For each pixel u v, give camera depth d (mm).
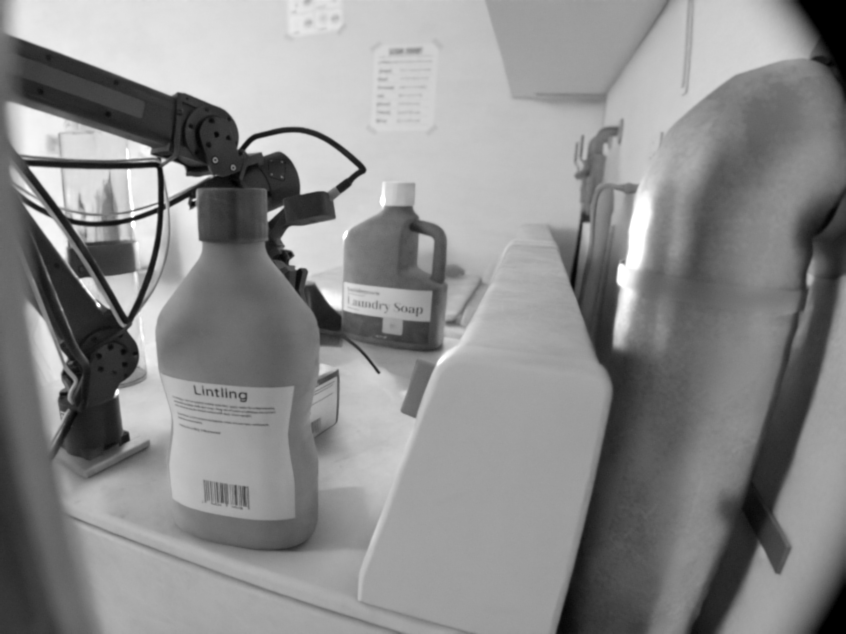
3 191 66
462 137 1585
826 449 225
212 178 524
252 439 359
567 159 1485
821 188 207
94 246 629
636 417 280
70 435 490
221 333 337
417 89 1597
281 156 561
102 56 2025
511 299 424
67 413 477
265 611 372
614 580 306
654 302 264
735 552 311
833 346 232
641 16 711
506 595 289
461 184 1624
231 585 379
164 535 400
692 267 244
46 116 2227
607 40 852
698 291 241
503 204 1591
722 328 239
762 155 214
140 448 529
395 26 1569
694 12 516
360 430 584
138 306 494
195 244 2084
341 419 612
